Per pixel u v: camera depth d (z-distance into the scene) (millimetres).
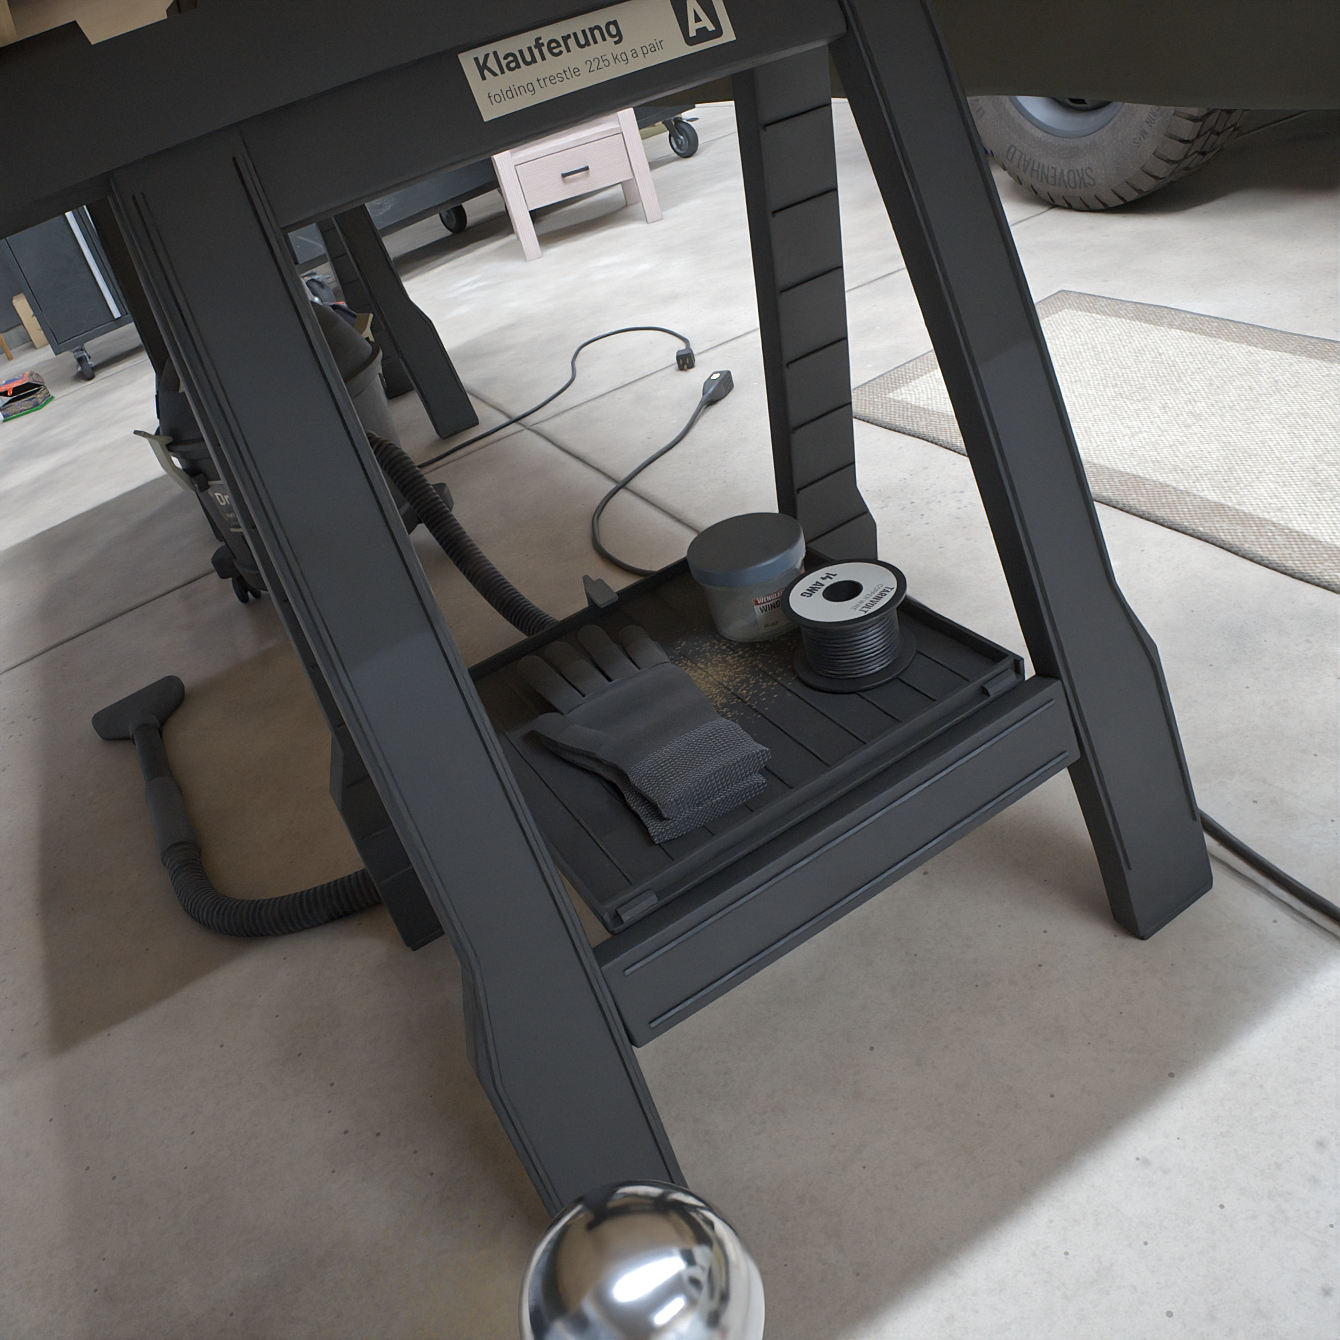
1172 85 826
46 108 431
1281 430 1376
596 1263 219
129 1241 827
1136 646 757
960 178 630
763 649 845
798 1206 725
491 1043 610
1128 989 793
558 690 827
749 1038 849
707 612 910
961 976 844
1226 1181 657
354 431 519
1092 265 2075
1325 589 1103
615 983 640
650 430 1929
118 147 450
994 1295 642
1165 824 805
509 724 851
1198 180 2390
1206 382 1539
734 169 3776
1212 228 2096
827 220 785
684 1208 231
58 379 4055
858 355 1974
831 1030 836
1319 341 1560
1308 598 1098
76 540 2319
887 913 916
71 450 3021
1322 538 1165
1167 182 2245
